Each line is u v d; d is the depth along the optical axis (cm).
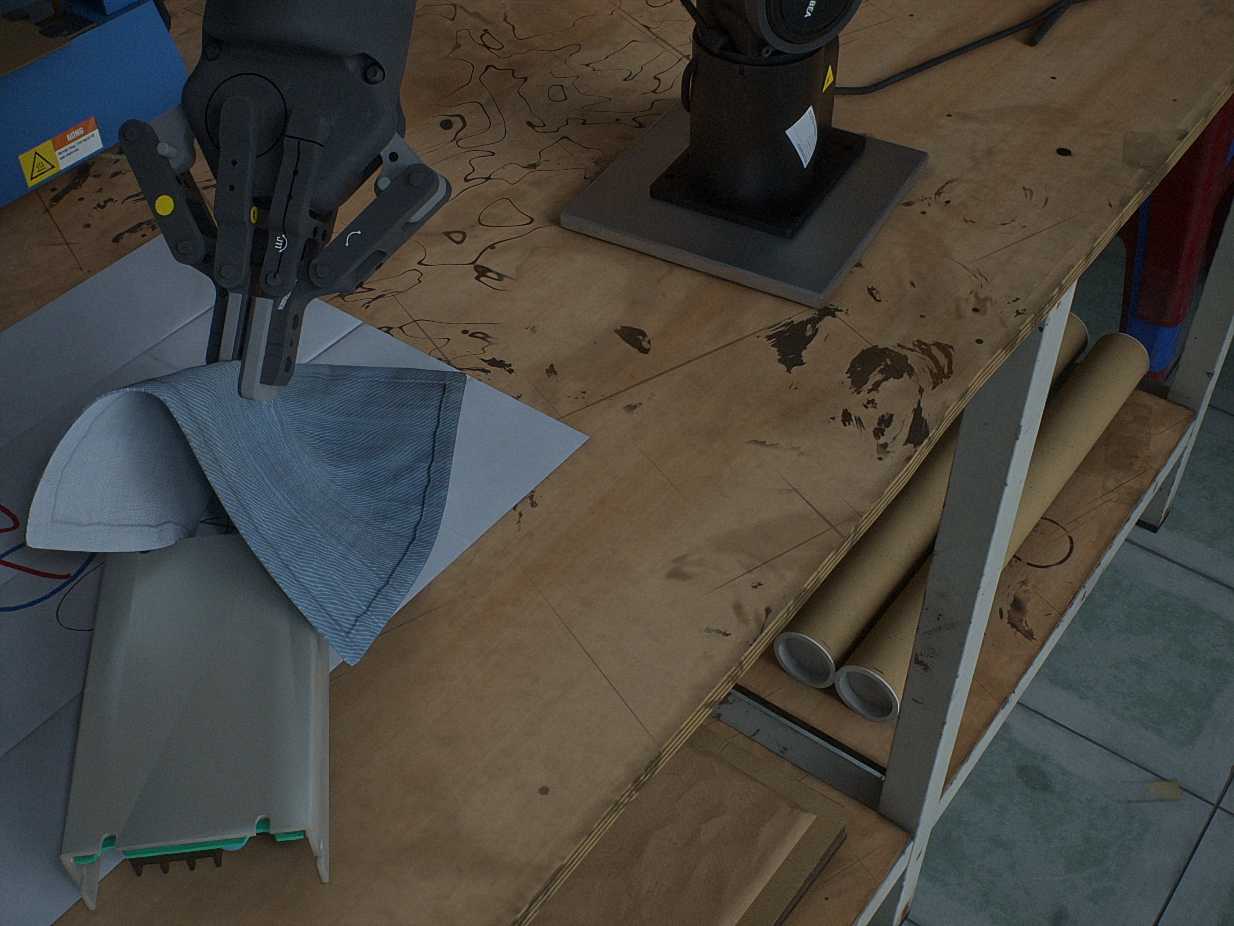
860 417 62.4
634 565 56.4
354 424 62.1
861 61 85.1
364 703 51.7
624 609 54.7
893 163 75.2
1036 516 142.1
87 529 48.9
